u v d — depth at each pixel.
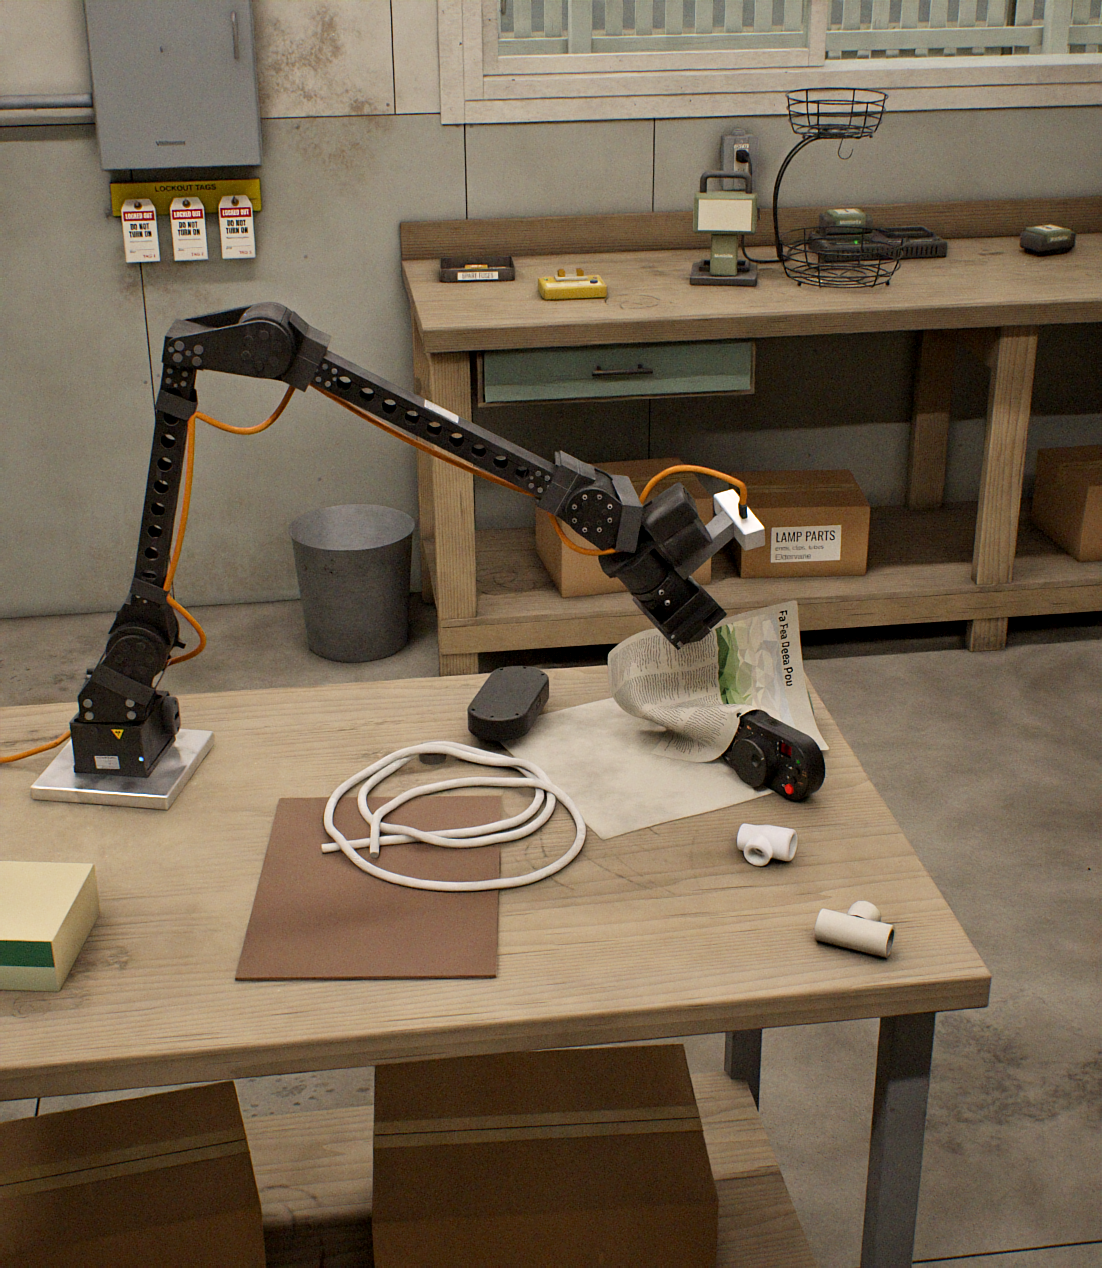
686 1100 2.327
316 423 4.601
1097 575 4.460
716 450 4.788
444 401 4.029
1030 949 3.350
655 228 4.501
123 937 1.887
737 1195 2.458
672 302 4.077
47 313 4.393
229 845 2.048
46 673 4.406
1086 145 4.594
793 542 4.419
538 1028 1.767
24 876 1.881
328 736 2.280
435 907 1.926
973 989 1.824
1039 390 4.850
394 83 4.297
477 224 4.434
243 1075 1.739
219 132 4.176
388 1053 1.753
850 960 1.844
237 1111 2.312
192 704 2.361
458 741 2.267
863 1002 1.811
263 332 1.938
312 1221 2.418
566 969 1.832
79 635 4.601
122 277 4.384
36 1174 2.209
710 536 2.098
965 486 4.934
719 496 2.135
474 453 2.059
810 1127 2.912
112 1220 2.138
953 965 1.835
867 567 4.511
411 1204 2.160
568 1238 2.167
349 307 4.493
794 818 2.095
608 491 2.041
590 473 2.056
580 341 3.947
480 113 4.341
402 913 1.916
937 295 4.120
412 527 4.433
